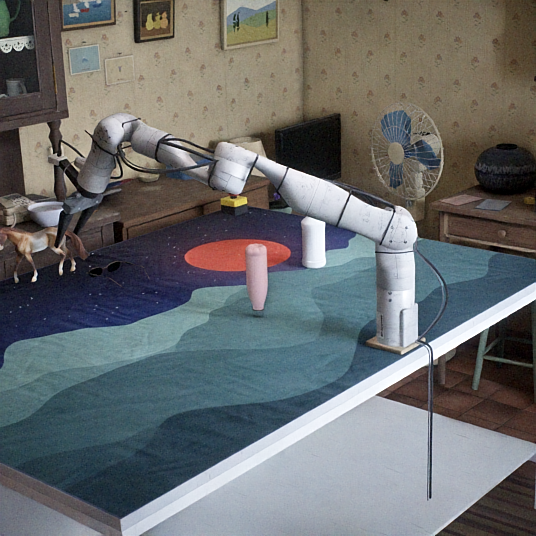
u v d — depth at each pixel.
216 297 3.049
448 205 4.172
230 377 2.519
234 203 3.854
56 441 2.238
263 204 4.323
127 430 2.275
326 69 4.985
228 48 4.637
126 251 3.498
